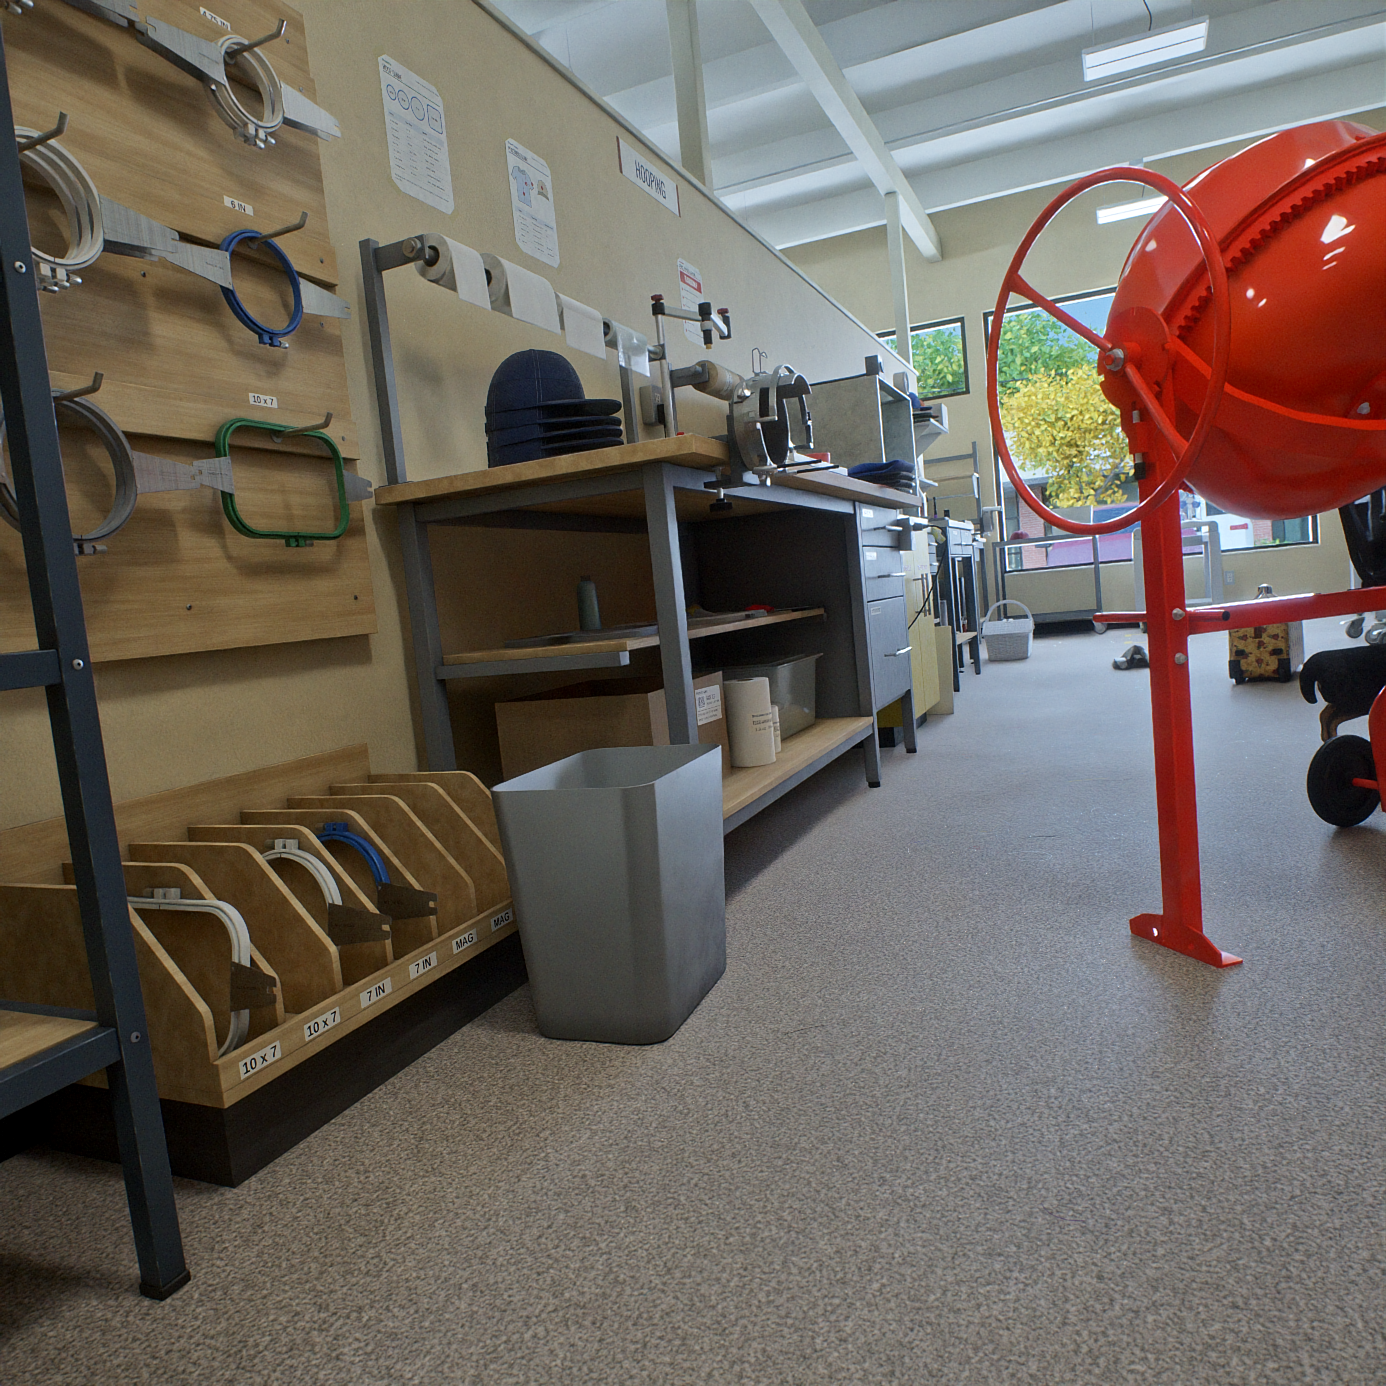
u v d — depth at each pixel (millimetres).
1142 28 6257
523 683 2443
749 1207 1032
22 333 898
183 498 1543
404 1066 1438
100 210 1339
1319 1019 1307
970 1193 1018
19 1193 1194
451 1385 827
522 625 2453
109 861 948
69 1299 985
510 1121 1258
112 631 1423
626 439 3025
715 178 7599
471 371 2316
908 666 3555
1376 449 1443
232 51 1631
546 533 2578
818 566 3099
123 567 1444
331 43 1945
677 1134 1189
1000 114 6764
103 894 941
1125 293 1664
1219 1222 933
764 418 1739
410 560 1983
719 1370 816
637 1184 1094
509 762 2044
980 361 8959
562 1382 819
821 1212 1012
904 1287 891
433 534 2157
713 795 1628
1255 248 1455
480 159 2395
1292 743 3098
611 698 1942
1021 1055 1296
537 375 1845
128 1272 1021
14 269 894
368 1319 918
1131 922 1673
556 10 5135
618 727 1945
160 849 1405
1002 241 8766
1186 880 1561
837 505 2820
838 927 1854
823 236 8635
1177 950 1578
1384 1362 752
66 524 927
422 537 1989
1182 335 1532
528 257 2570
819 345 5061
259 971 1164
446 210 2259
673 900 1461
